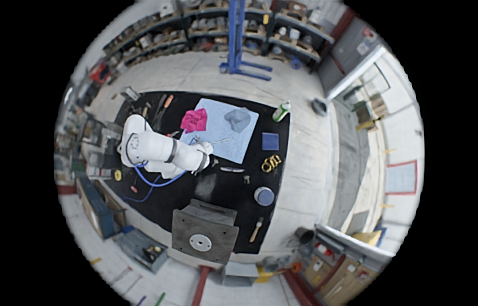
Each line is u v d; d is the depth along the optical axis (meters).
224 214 0.504
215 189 0.624
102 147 1.381
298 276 0.921
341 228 1.412
